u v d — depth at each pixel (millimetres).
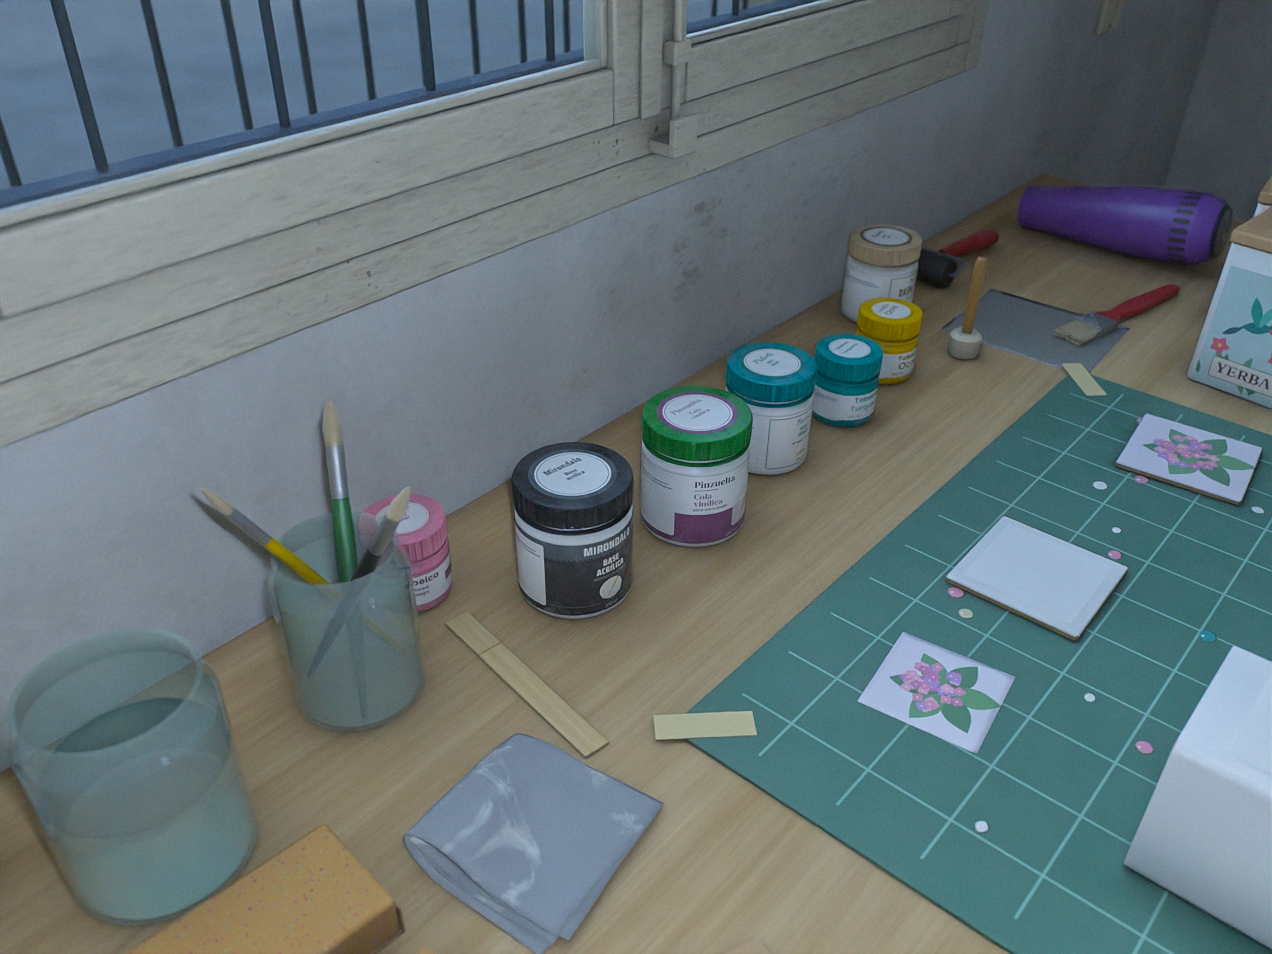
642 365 964
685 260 953
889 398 971
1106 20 1479
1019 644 703
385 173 648
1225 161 1970
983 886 553
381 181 648
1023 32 1308
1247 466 872
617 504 682
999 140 1377
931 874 559
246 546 701
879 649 697
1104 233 1232
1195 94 1956
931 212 1305
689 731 636
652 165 849
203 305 599
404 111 649
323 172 615
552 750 611
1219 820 511
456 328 771
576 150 777
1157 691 670
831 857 570
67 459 585
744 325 1072
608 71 762
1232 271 942
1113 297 1157
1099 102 1605
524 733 638
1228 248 1277
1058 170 1583
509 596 739
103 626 642
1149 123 1832
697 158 890
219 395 642
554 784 589
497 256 774
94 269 537
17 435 547
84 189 528
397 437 768
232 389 648
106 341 564
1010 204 1388
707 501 761
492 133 700
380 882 553
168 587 667
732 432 743
